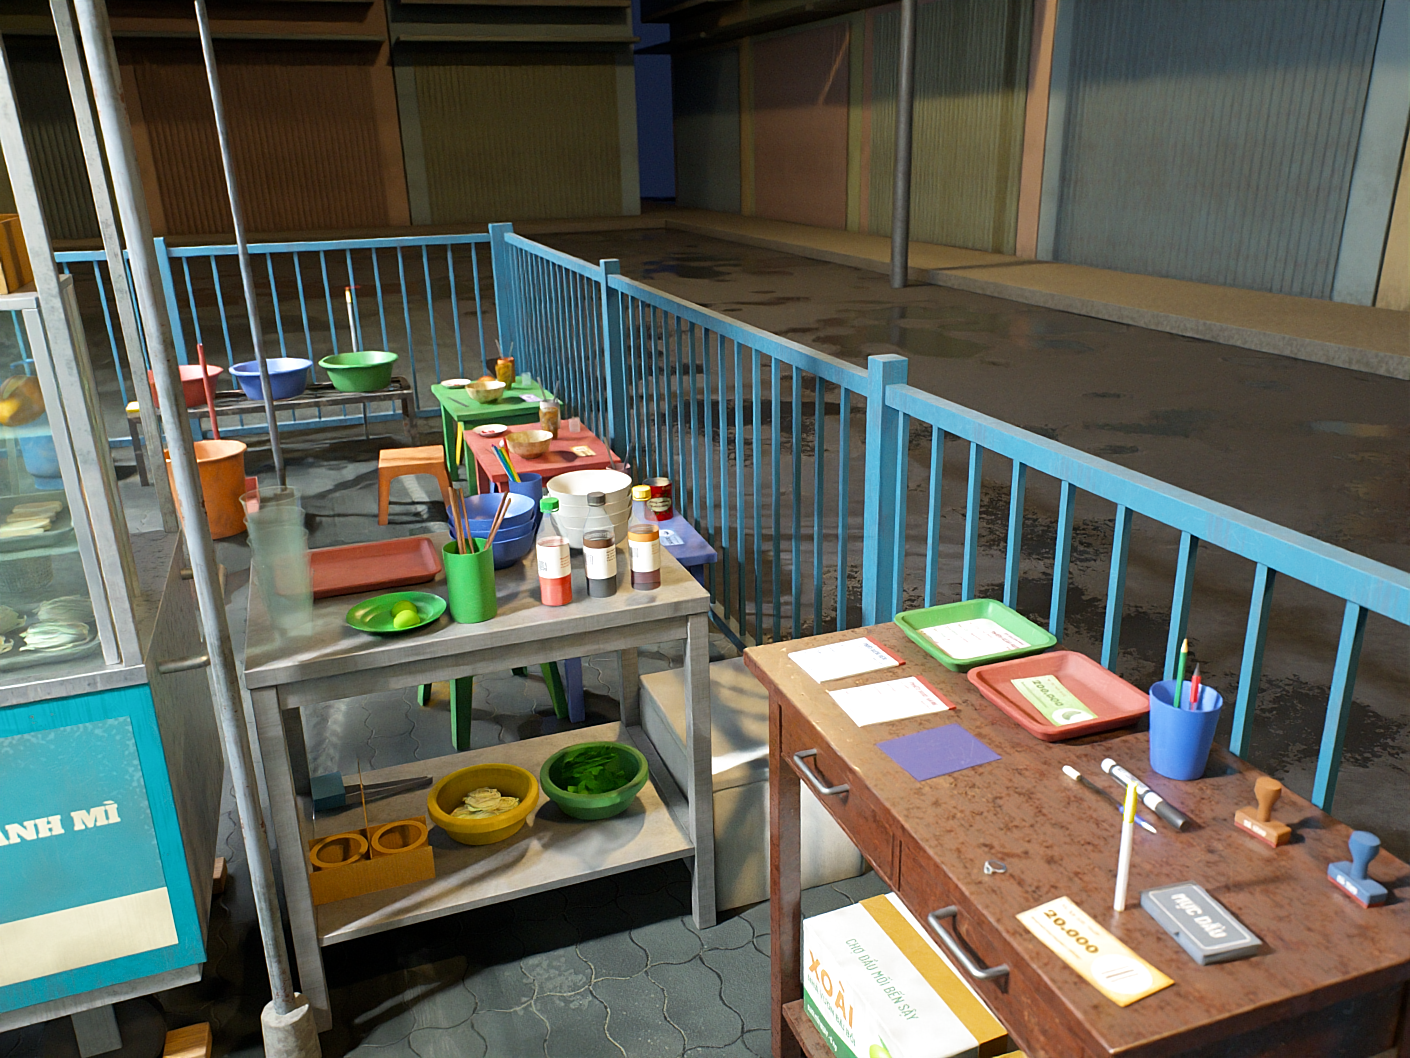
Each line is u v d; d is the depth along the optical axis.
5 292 1.548
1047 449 1.767
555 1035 2.030
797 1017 1.867
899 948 1.755
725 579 3.389
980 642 1.711
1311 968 1.058
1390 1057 1.178
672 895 2.387
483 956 2.229
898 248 11.203
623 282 3.957
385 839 2.210
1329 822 1.272
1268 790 1.225
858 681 1.617
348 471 5.533
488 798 2.273
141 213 1.494
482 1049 2.005
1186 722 1.321
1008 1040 1.598
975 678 1.552
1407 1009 1.151
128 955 1.829
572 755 2.442
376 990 2.151
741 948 2.228
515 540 2.135
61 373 1.535
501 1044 2.014
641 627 2.024
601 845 2.227
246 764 1.777
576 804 2.263
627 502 2.221
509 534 2.127
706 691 2.107
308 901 1.963
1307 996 1.035
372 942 2.278
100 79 1.433
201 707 2.238
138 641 1.682
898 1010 1.635
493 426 4.362
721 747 2.337
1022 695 1.559
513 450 3.939
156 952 1.844
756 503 3.048
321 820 2.340
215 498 4.564
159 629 1.863
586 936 2.274
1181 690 1.356
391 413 6.173
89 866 1.761
